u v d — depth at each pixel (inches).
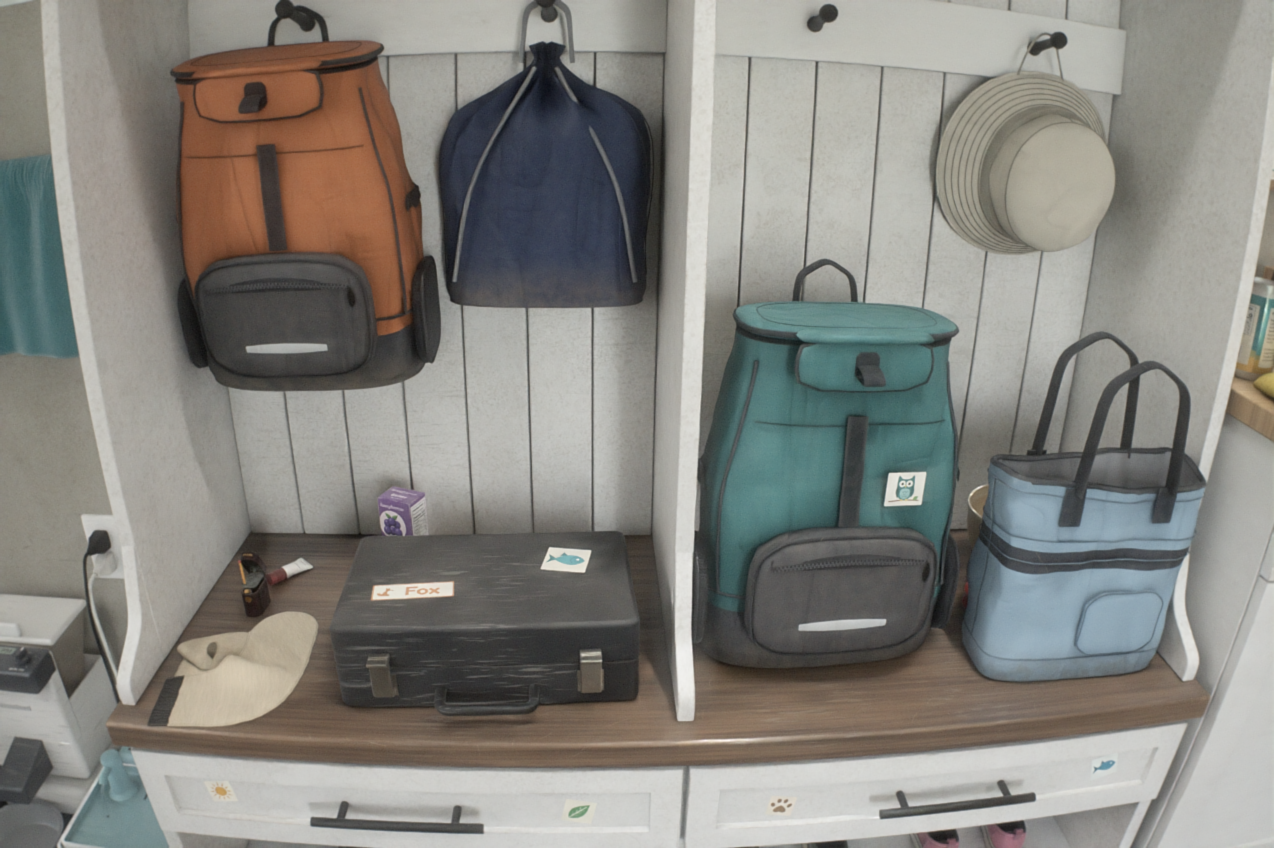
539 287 40.92
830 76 41.60
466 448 48.03
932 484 36.76
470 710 34.51
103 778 43.78
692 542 36.52
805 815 37.25
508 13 38.91
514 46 39.54
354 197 35.97
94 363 31.88
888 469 36.00
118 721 33.18
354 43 35.54
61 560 49.90
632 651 35.90
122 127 32.67
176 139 37.94
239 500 47.59
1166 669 38.39
